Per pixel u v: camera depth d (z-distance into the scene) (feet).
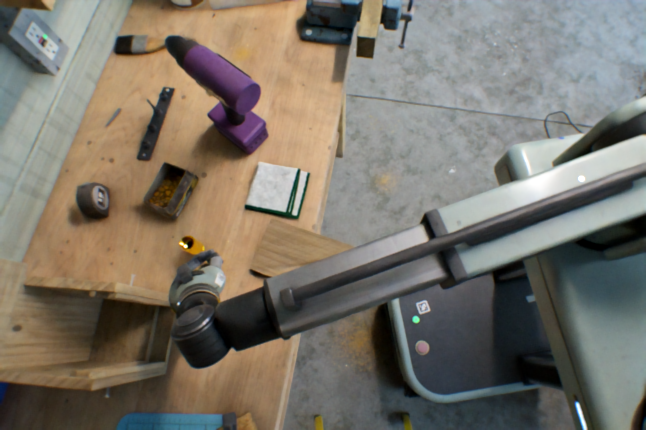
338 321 5.251
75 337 2.199
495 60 6.429
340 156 5.965
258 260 2.503
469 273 1.330
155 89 3.019
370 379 5.004
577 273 1.783
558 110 6.081
